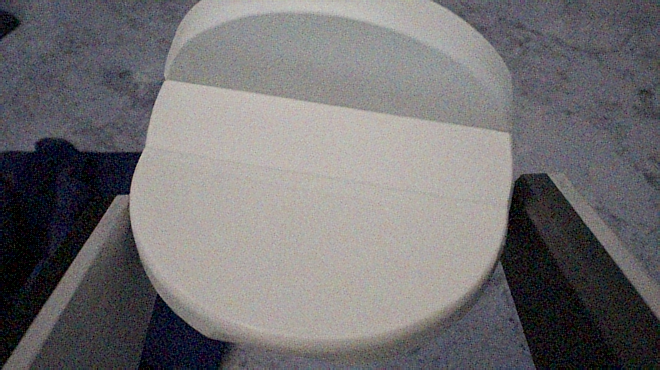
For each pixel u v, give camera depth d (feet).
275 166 0.298
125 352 0.280
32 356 0.199
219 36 0.260
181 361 1.070
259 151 0.298
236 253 0.256
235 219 0.270
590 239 0.242
